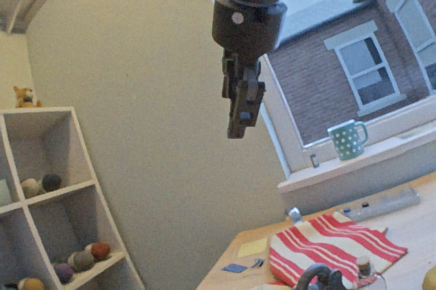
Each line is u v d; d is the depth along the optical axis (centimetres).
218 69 75.9
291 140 79.9
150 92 86.8
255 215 77.4
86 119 102.2
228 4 21.1
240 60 24.4
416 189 49.7
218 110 77.7
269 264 49.4
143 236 97.7
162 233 93.3
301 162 79.5
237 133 30.6
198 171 83.3
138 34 85.9
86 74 99.2
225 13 21.4
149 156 90.5
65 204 110.9
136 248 100.5
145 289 99.2
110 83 94.0
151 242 96.4
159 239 94.4
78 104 103.4
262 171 74.8
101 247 92.7
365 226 46.7
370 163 59.2
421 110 62.3
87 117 101.8
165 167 88.3
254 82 23.3
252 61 24.3
